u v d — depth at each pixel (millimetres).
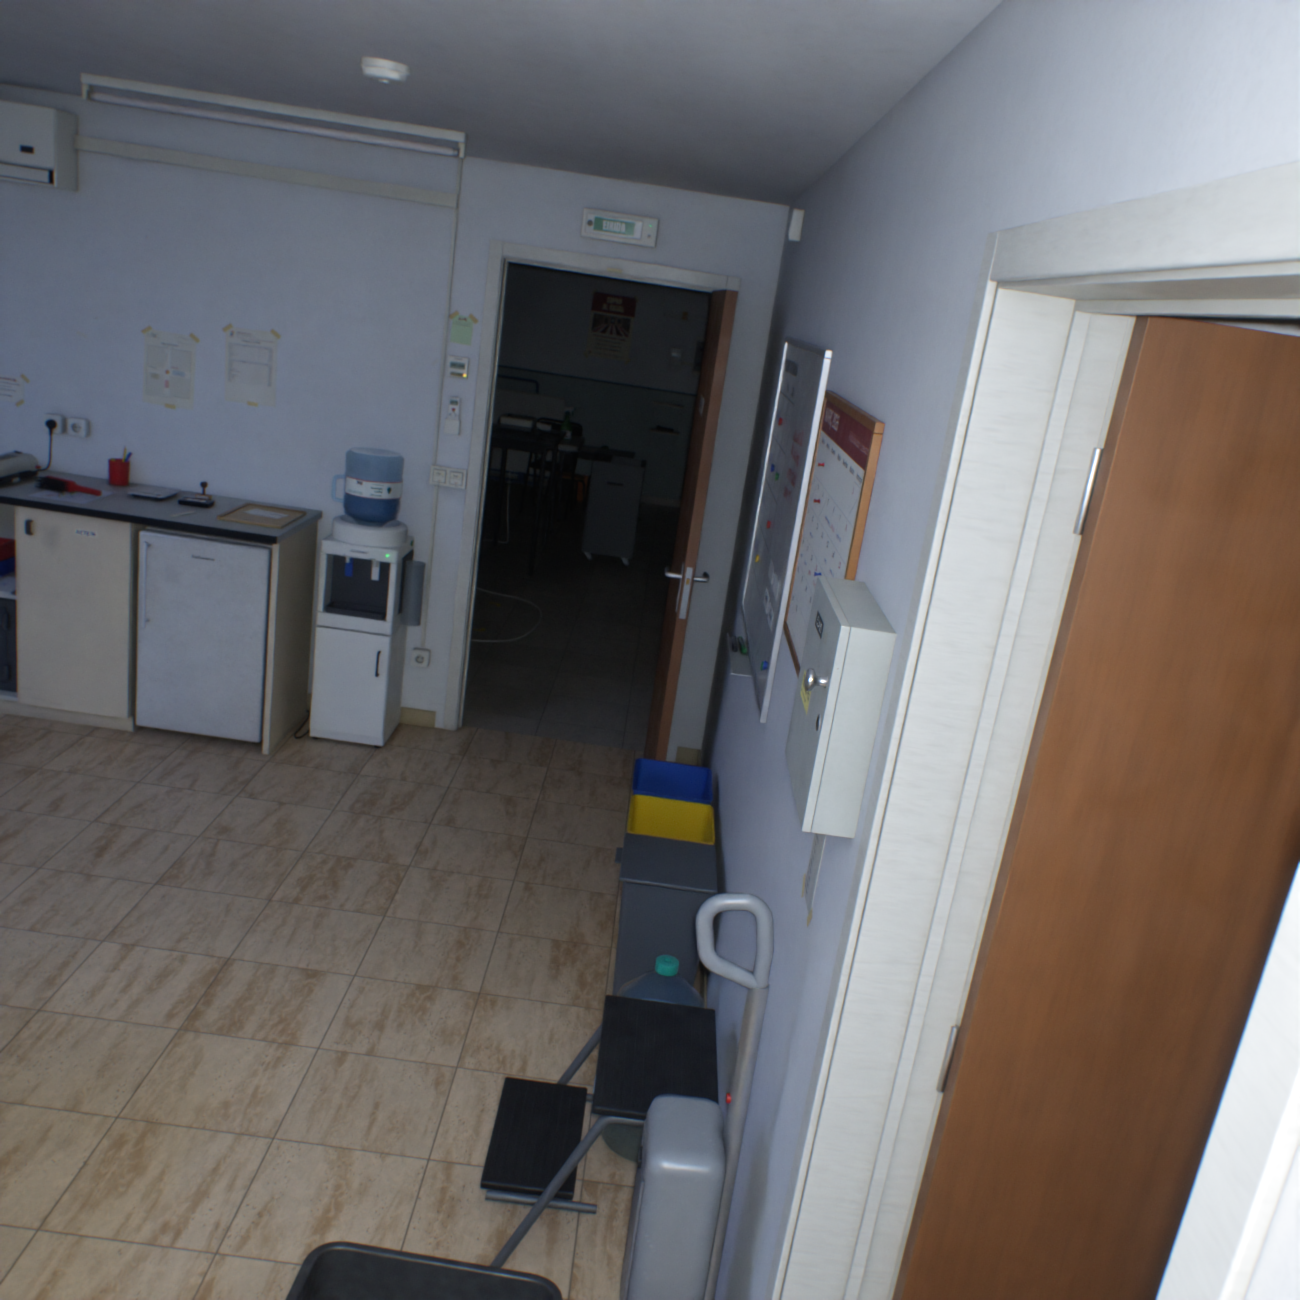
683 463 12243
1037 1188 1653
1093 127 1105
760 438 4617
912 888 1578
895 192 2201
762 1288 1941
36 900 3663
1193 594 1412
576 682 6439
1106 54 1098
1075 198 1128
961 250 1583
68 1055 3013
